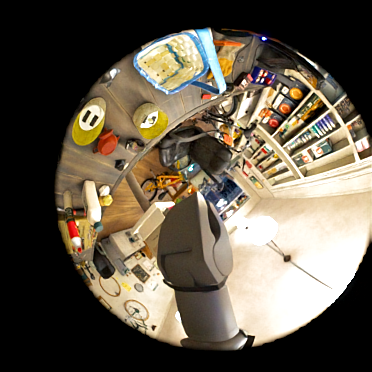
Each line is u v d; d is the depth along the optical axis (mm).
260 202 4533
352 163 343
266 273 1250
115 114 131
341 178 602
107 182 279
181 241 94
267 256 1630
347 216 522
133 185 556
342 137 413
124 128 204
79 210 125
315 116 638
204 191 3003
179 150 1212
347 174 475
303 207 1827
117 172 310
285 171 1899
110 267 695
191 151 1363
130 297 724
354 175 337
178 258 88
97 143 135
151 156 1478
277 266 1212
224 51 102
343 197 768
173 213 135
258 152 2344
